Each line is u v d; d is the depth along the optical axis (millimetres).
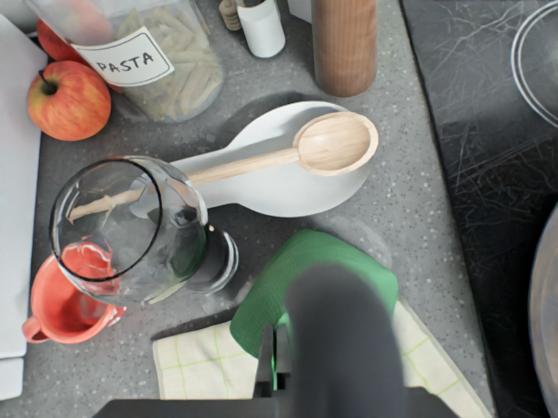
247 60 386
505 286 282
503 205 299
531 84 323
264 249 327
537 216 292
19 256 333
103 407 105
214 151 362
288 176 337
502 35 341
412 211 316
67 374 324
